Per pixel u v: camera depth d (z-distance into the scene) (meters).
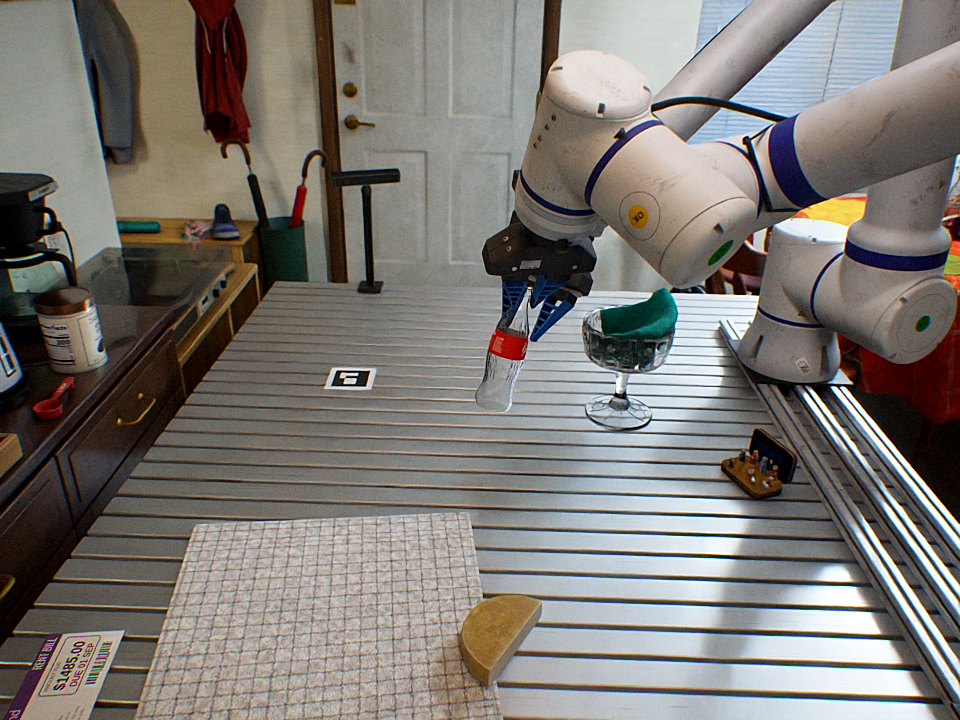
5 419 1.271
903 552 1.103
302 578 1.038
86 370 1.426
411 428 1.396
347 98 3.439
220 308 2.088
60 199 2.047
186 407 1.445
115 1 3.264
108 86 3.302
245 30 3.313
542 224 0.791
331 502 1.201
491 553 1.098
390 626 0.965
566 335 1.775
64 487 1.284
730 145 0.720
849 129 0.654
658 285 3.837
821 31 3.342
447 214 3.677
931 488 2.607
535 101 3.441
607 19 3.289
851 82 3.446
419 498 1.210
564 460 1.324
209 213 3.679
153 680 0.884
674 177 0.657
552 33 3.301
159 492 1.208
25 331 1.515
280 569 1.053
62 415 1.287
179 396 1.769
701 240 0.641
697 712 0.867
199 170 3.586
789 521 1.179
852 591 1.045
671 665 0.925
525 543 1.119
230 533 1.118
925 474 2.682
